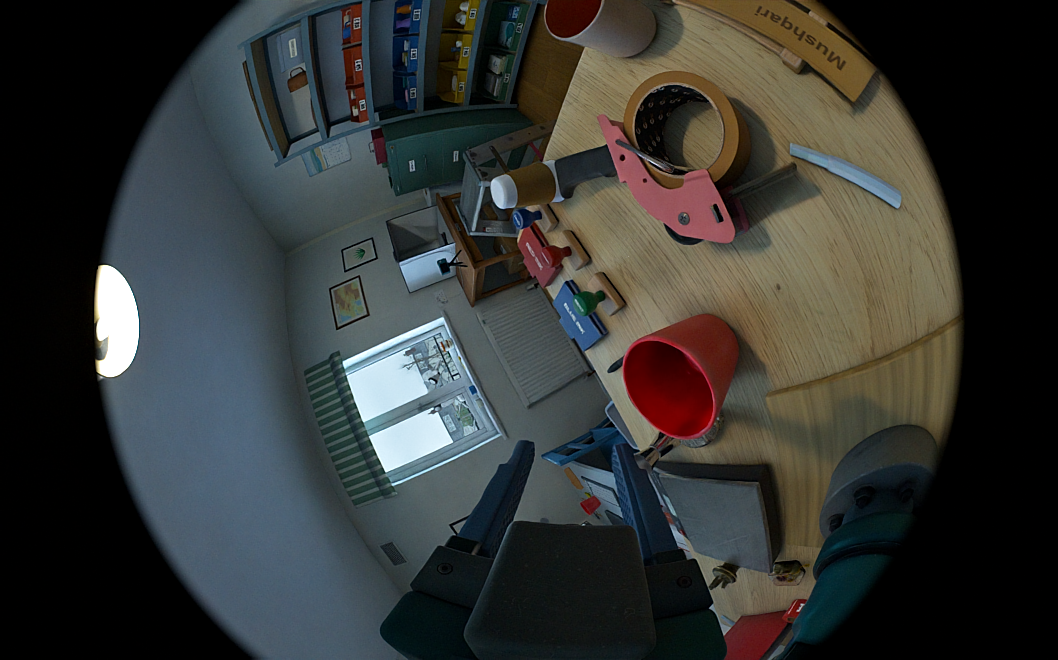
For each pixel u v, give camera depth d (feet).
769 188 0.378
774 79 0.177
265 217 4.004
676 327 0.636
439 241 6.277
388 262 6.379
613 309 1.077
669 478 0.960
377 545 3.618
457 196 5.608
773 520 0.474
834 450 0.286
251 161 2.465
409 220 5.561
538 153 3.474
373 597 2.246
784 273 0.433
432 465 5.256
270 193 3.615
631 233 0.891
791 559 0.337
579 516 5.056
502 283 6.978
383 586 2.807
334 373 4.751
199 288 1.569
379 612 1.969
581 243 1.179
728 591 0.720
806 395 0.403
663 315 0.913
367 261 6.164
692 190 0.447
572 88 0.729
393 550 3.682
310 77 1.650
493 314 6.306
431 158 4.489
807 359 0.415
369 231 6.590
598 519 4.665
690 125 0.476
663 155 0.570
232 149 1.746
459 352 5.891
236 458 1.557
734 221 0.458
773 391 0.535
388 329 5.729
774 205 0.387
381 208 6.917
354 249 6.208
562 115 0.861
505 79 4.009
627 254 0.957
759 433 0.613
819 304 0.351
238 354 2.531
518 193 0.935
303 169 3.895
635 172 0.554
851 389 0.252
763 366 0.570
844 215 0.207
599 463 5.712
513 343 6.162
